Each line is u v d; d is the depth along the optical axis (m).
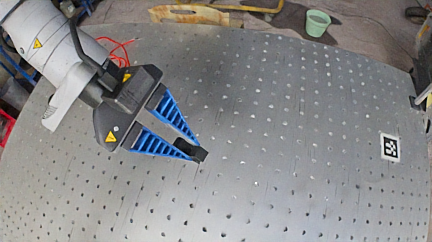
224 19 0.837
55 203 0.515
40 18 0.132
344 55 0.682
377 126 0.533
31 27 0.128
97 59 0.182
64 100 0.145
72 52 0.162
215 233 0.456
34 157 0.604
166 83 0.687
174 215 0.485
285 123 0.581
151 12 0.908
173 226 0.472
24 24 0.121
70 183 0.545
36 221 0.484
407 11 1.759
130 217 0.489
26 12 0.118
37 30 0.133
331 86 0.619
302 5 2.062
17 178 0.566
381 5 2.125
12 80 1.566
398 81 0.605
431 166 1.030
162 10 0.860
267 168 0.520
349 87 0.611
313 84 0.629
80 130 0.636
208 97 0.641
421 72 1.067
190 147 0.326
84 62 0.146
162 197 0.510
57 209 0.505
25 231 0.463
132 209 0.499
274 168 0.518
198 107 0.628
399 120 0.530
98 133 0.210
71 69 0.134
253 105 0.612
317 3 2.083
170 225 0.474
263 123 0.581
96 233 0.469
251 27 1.896
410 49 1.656
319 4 2.071
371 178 0.464
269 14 1.798
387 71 0.632
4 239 0.435
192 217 0.480
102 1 2.697
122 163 0.577
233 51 0.728
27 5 0.116
